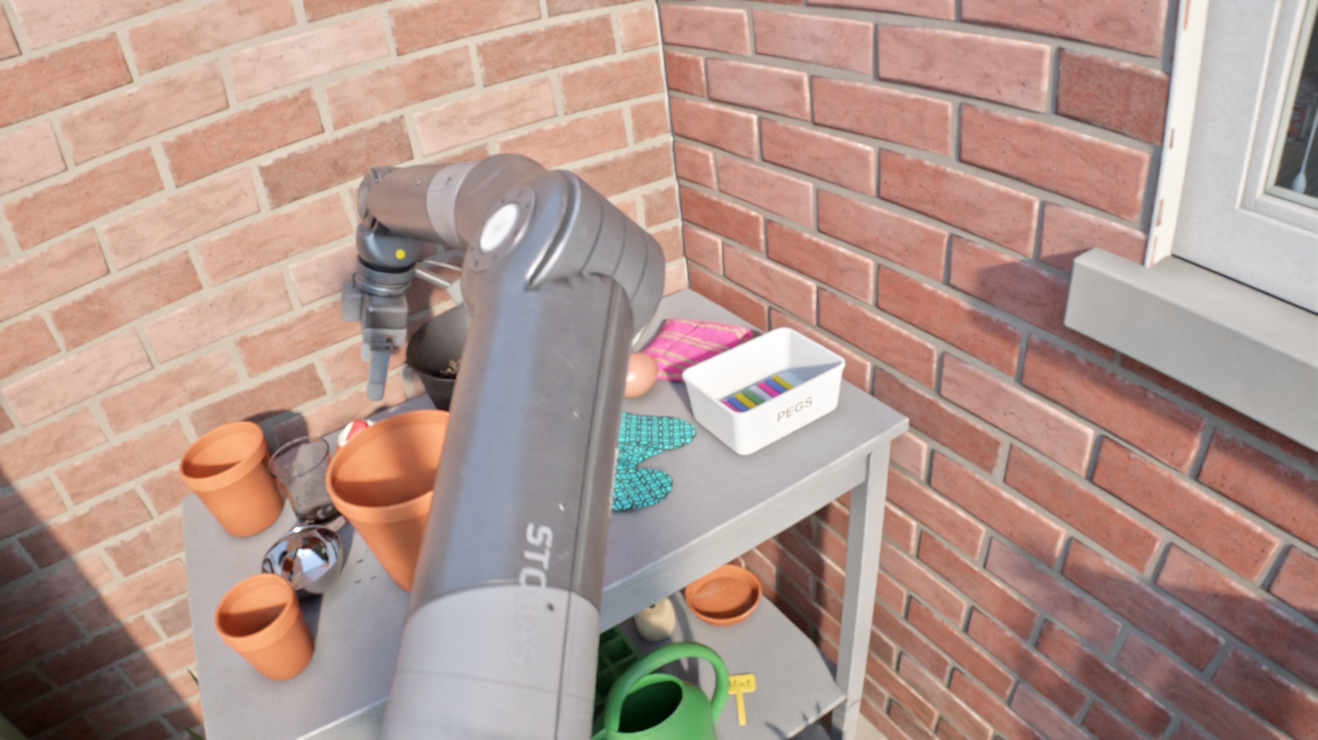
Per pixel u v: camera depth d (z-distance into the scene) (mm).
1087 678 828
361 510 667
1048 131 631
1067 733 891
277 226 931
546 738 295
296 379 1036
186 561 836
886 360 972
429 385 924
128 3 702
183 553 1033
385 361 822
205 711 644
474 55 980
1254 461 553
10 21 639
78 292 806
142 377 901
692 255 1303
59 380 829
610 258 419
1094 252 626
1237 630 613
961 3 648
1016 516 858
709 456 911
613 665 1307
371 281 786
